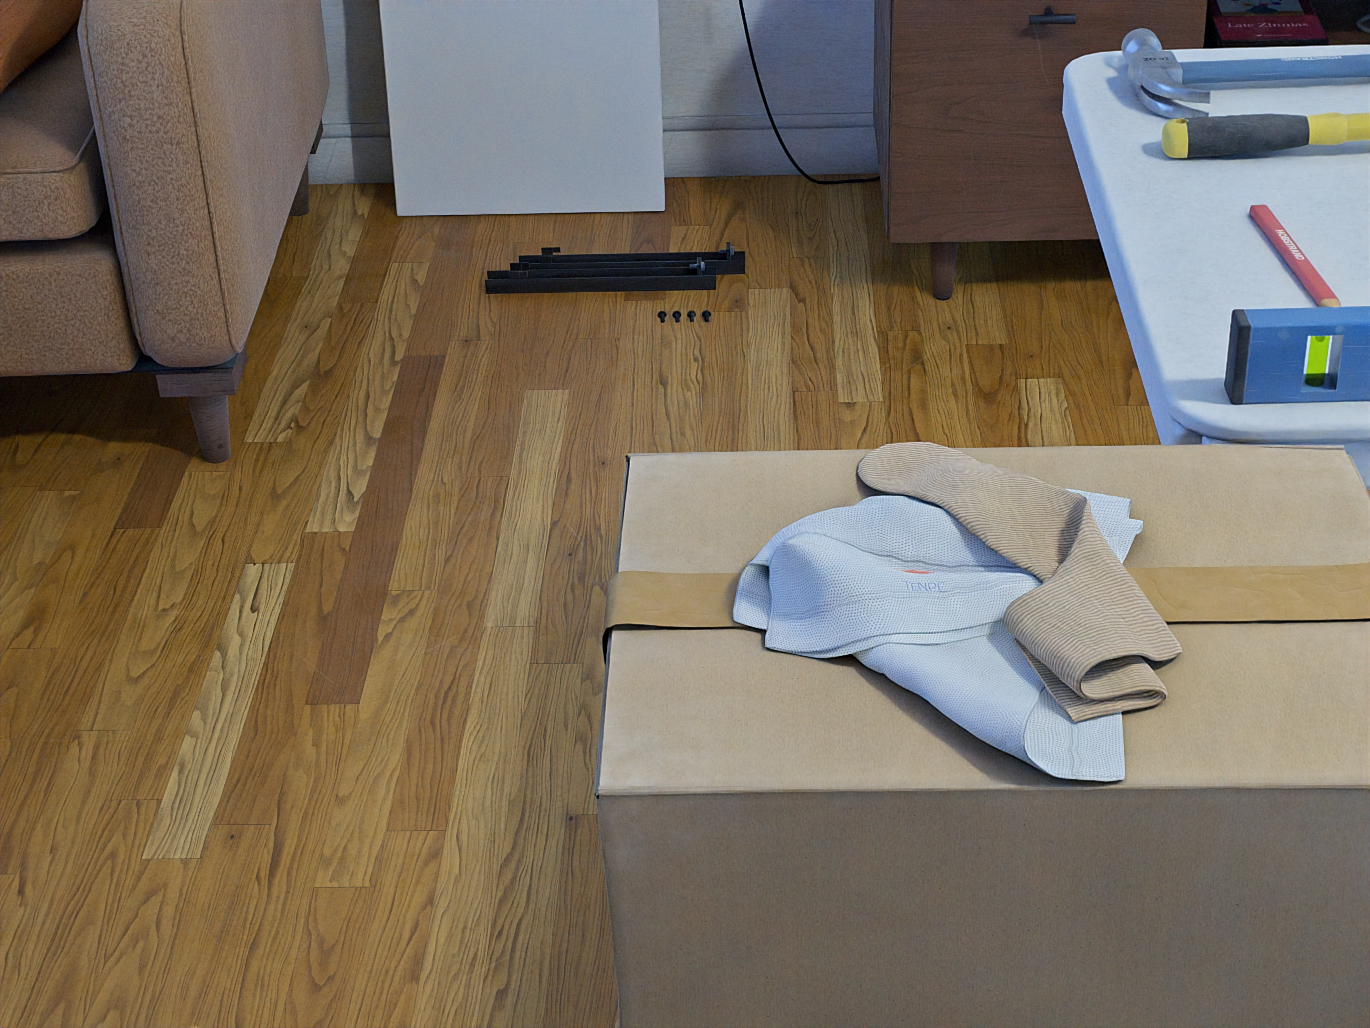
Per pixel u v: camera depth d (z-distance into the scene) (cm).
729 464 127.2
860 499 123.6
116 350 266.7
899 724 106.4
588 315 310.0
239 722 233.9
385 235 334.4
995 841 103.8
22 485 276.2
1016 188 295.0
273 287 320.7
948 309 307.9
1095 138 167.3
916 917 106.4
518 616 248.6
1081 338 299.4
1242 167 161.9
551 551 259.6
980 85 287.7
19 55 265.7
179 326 262.8
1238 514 121.0
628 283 315.2
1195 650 110.8
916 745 105.0
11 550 263.7
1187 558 117.7
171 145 251.2
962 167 293.6
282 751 229.4
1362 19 304.4
